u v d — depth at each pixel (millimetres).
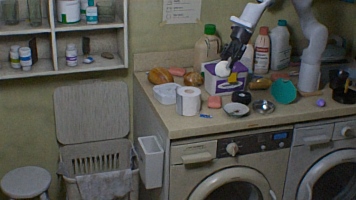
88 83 2557
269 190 2399
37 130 2614
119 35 2443
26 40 2381
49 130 2636
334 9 2853
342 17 2895
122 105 2653
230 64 1855
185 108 2193
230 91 2397
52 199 2834
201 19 2622
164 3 2516
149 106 2364
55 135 2660
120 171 2426
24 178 2540
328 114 2323
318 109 2306
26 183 2503
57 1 2222
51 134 2650
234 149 2226
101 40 2497
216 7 2618
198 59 2517
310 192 2428
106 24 2290
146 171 2205
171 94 2303
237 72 2342
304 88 2424
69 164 2684
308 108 2311
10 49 2376
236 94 2350
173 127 2113
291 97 2304
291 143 2374
